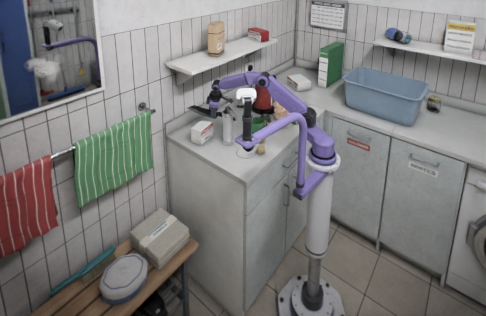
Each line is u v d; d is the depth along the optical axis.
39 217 1.164
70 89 1.270
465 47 1.906
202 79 1.929
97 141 1.309
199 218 1.684
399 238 1.910
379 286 1.822
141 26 1.525
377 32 2.378
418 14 2.183
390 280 1.857
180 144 1.667
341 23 2.530
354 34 2.492
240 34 2.175
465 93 2.089
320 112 2.028
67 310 1.276
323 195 1.432
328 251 2.030
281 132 1.791
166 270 1.445
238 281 1.566
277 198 1.685
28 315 1.257
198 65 1.633
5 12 1.058
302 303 1.624
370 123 1.908
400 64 2.314
